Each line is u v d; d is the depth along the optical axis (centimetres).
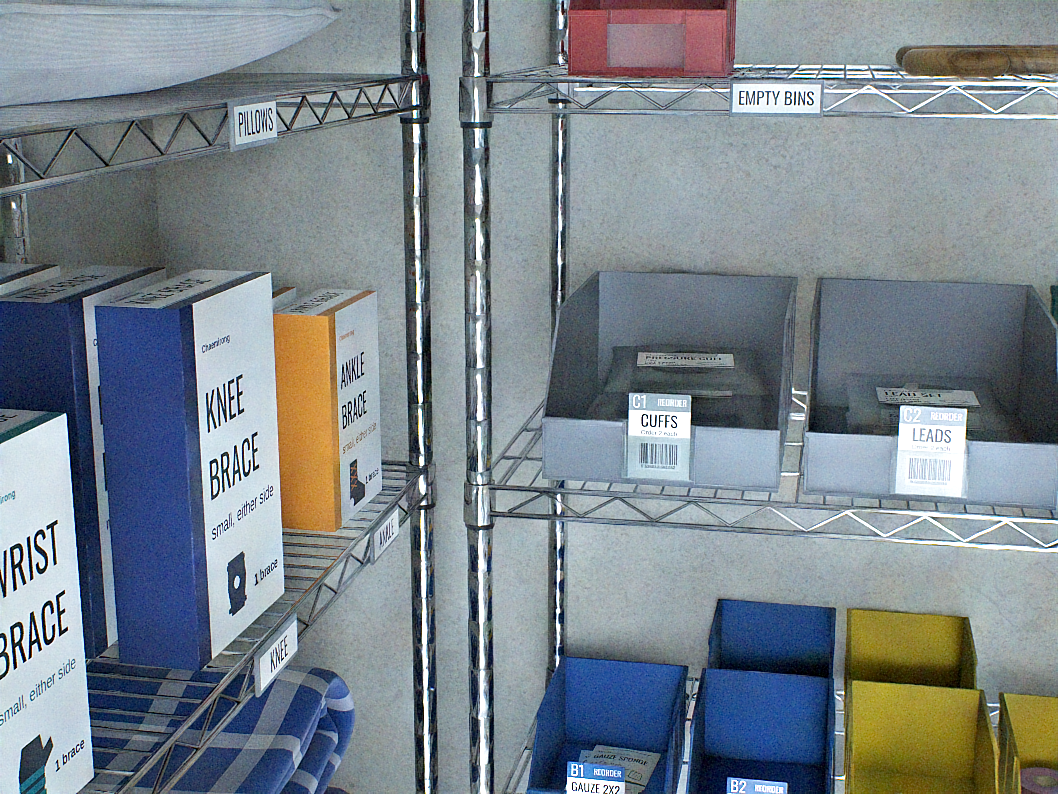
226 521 105.6
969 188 173.9
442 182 186.4
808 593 189.3
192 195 193.4
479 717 149.9
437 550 198.2
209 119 190.5
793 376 183.2
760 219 179.6
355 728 207.0
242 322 106.3
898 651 184.9
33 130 73.7
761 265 180.8
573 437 144.0
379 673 204.2
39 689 82.0
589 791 151.4
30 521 80.2
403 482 196.9
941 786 163.7
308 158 189.1
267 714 138.4
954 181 174.1
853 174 176.2
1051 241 173.5
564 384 154.0
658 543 191.8
